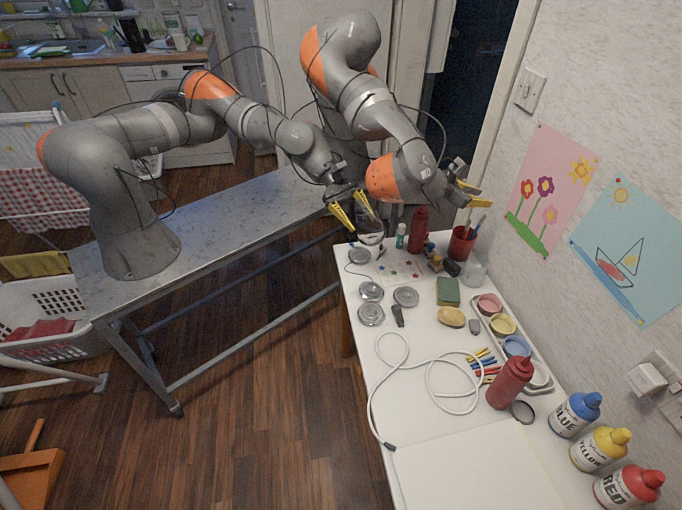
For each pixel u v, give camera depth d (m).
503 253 1.041
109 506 1.239
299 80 1.759
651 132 0.577
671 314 0.583
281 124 0.983
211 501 1.251
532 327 0.951
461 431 0.763
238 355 1.673
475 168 1.104
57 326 1.716
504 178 0.988
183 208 1.330
